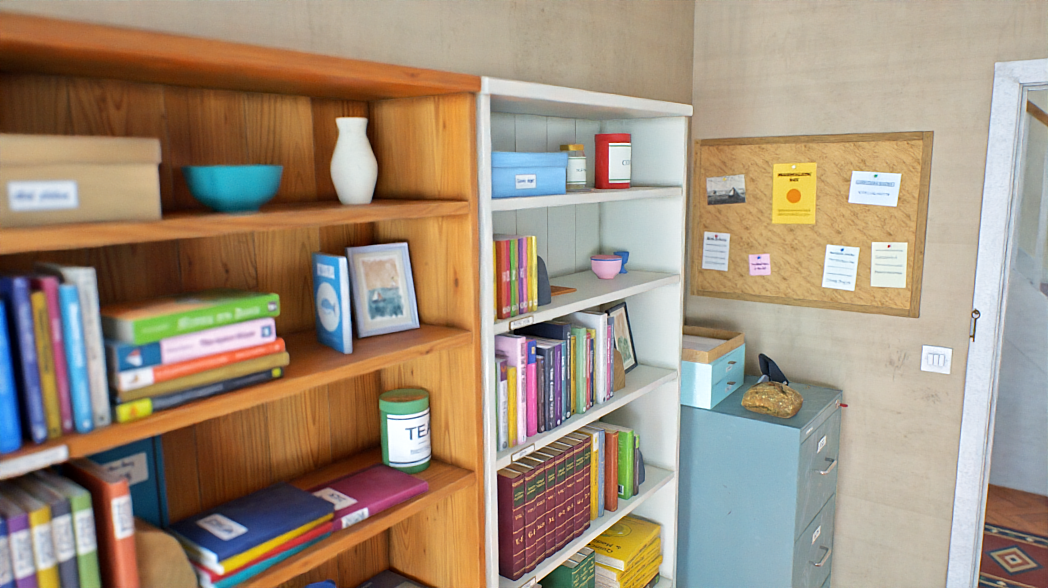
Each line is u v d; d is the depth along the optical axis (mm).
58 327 872
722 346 2401
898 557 2560
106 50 847
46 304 860
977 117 2239
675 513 2277
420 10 1642
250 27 1321
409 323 1443
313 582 1519
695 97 2771
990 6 2180
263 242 1352
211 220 981
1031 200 4576
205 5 1251
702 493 2368
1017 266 4650
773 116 2607
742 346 2570
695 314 2897
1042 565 3280
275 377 1111
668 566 2313
